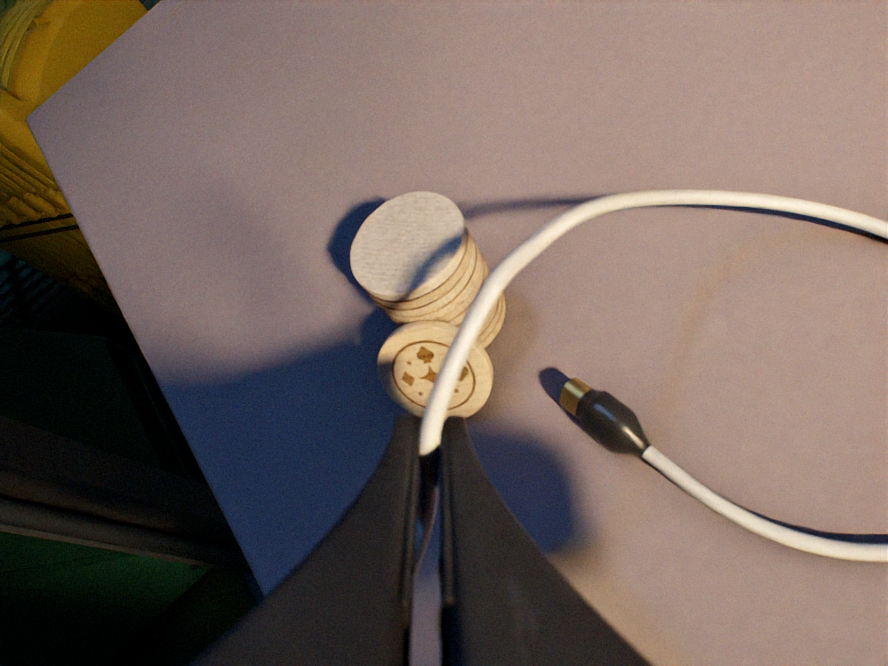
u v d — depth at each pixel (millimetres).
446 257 164
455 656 70
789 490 150
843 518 144
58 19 656
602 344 186
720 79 215
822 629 136
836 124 190
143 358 1400
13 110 601
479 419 189
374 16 312
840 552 137
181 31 384
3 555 820
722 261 184
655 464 157
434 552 176
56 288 1655
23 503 593
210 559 815
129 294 282
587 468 171
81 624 940
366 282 171
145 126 346
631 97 226
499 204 225
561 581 79
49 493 618
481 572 79
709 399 167
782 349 166
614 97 229
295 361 227
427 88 271
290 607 73
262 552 196
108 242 307
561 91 240
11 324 1655
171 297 270
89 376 1201
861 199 177
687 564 151
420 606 170
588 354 186
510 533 87
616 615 152
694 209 195
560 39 254
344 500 194
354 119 280
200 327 254
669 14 238
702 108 212
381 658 67
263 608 73
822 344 163
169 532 769
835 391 157
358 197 255
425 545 122
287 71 318
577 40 250
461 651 69
